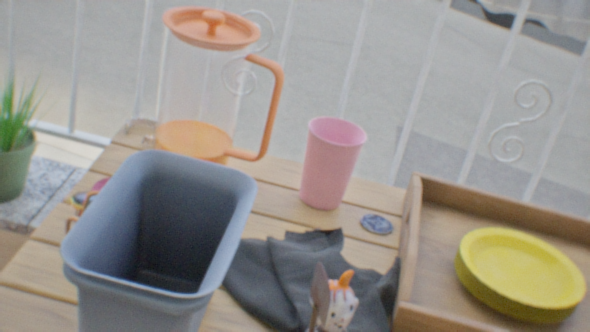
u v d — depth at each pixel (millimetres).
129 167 743
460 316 858
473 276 880
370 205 1046
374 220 1007
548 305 847
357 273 887
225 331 772
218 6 1235
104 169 988
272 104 922
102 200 685
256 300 805
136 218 765
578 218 1041
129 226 743
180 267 811
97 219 668
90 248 651
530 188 1301
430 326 797
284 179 1060
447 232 1009
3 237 1363
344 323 699
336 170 974
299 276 837
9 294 754
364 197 1062
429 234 995
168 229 796
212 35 934
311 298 685
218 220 785
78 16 1277
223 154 983
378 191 1085
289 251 871
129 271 775
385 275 861
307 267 849
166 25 902
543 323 878
